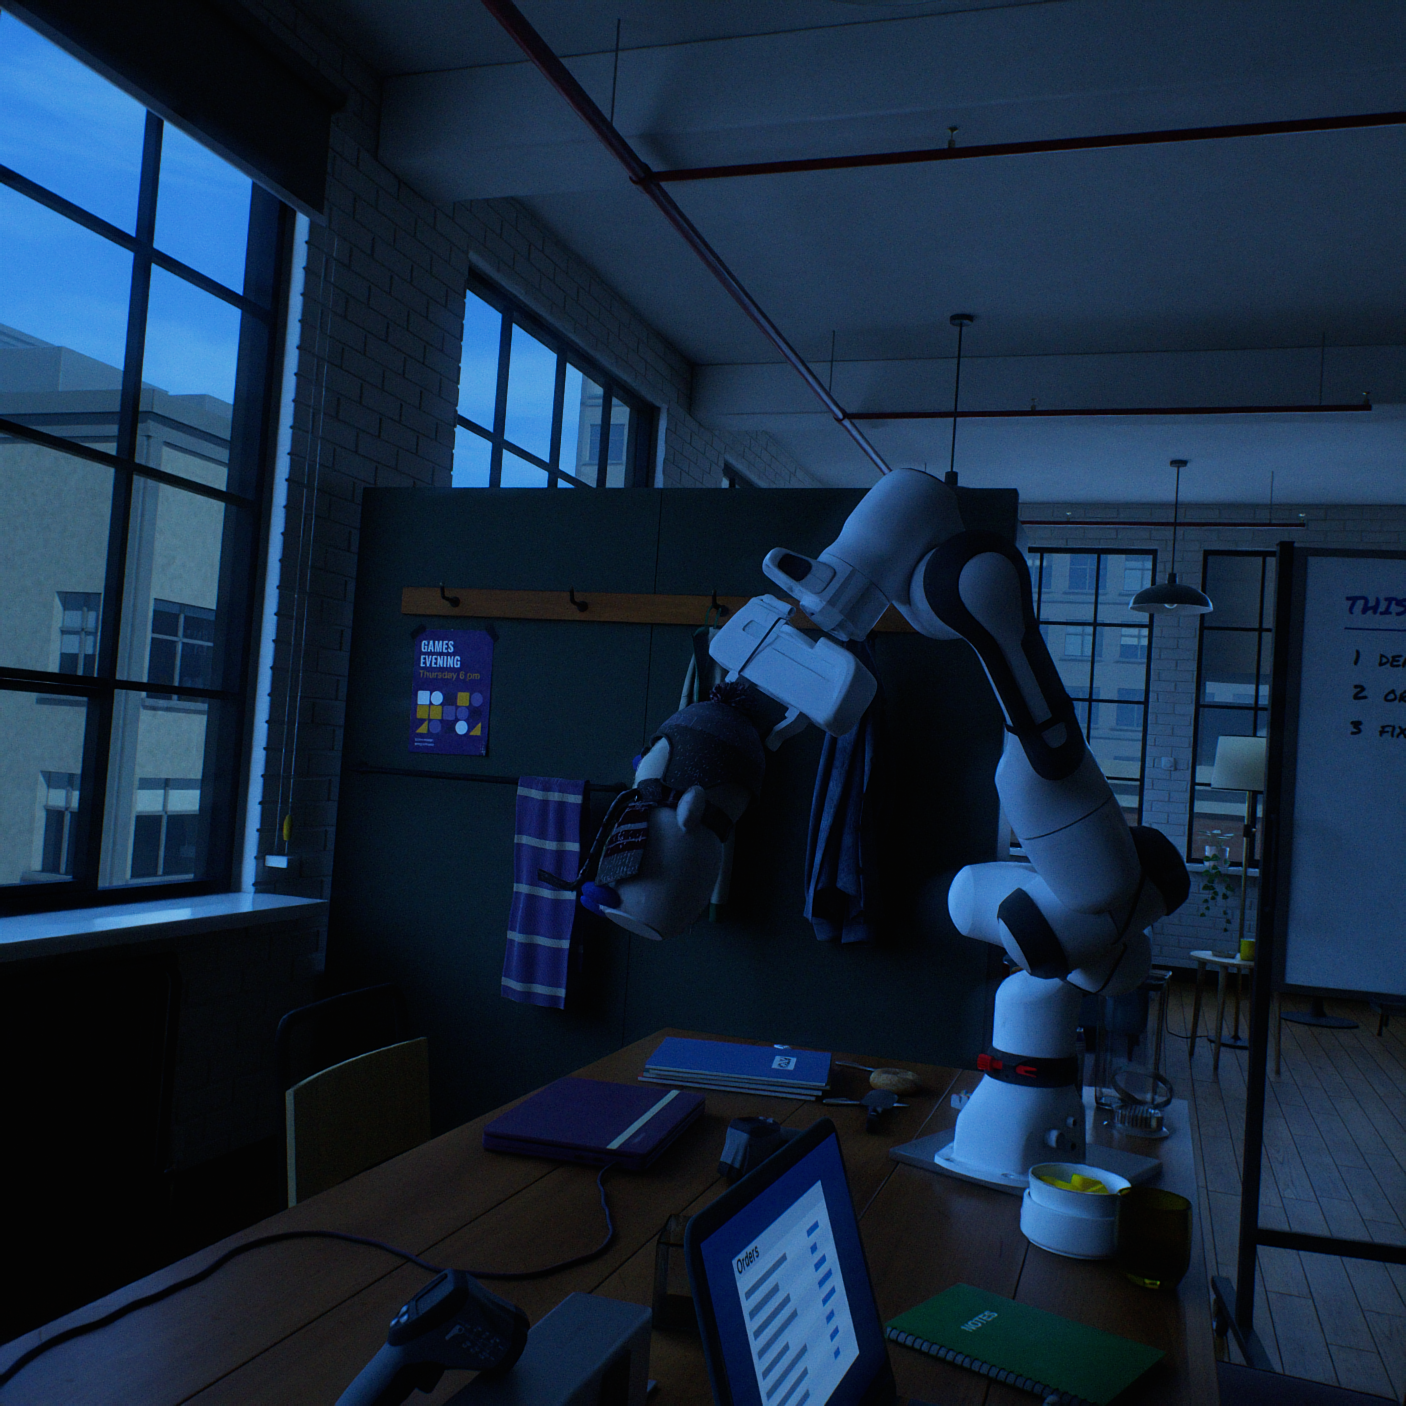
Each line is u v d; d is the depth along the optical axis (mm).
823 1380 934
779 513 3610
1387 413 5907
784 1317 901
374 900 3943
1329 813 2912
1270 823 2925
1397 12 3159
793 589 1381
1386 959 2874
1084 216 4712
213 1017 3573
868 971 3460
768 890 3558
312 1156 1908
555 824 3640
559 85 3329
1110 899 1364
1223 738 6951
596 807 3732
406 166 4091
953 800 3415
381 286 4133
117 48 3035
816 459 8706
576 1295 1068
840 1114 1995
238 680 3718
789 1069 2135
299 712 3854
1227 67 3276
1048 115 3497
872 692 1313
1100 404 6150
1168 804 9169
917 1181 1693
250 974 3707
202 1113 3550
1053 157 4287
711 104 3712
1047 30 3423
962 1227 1531
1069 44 3403
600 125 3542
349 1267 1289
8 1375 1030
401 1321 914
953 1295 1297
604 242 5271
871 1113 1961
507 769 3828
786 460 8576
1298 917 2914
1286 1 3240
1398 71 3169
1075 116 3492
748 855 3582
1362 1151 4932
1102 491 9037
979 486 9157
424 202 4341
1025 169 4384
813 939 3511
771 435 8159
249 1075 3730
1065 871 1364
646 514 3736
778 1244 923
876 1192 1637
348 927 3966
